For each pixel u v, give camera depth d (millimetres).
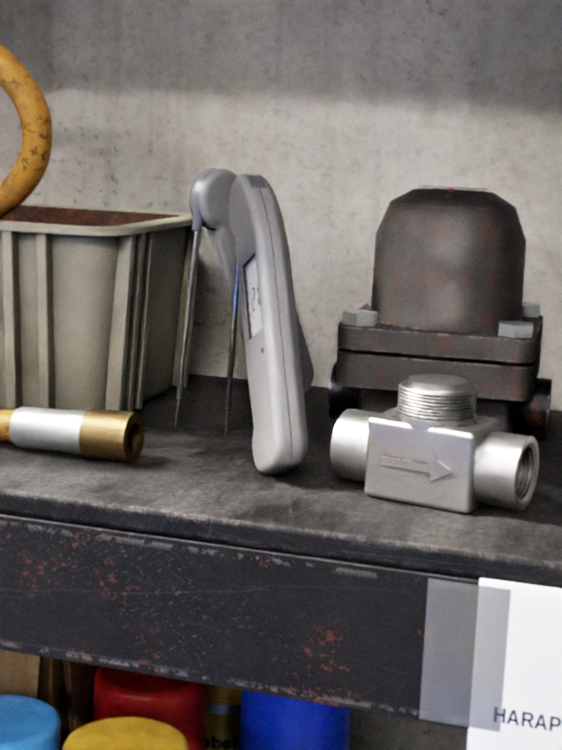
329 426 755
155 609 590
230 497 605
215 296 896
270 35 855
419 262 698
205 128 878
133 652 597
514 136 820
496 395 688
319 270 871
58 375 726
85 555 596
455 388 597
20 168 714
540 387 724
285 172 867
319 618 567
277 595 571
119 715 717
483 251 694
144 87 886
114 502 590
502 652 544
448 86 826
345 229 861
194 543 579
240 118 870
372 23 834
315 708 726
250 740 741
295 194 867
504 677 546
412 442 598
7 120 920
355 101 845
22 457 660
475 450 587
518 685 545
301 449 622
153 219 831
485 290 698
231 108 870
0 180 929
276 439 620
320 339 879
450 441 589
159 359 799
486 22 813
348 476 627
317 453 692
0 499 604
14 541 605
